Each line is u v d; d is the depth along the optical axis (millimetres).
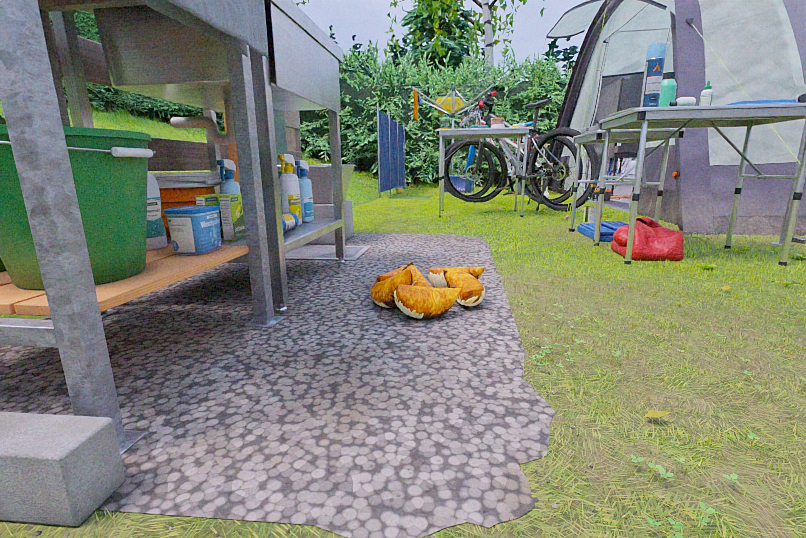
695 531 483
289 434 665
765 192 2523
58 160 534
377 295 1248
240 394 786
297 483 562
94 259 710
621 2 4488
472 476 570
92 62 1367
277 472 582
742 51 2783
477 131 3311
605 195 4974
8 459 479
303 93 1282
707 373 847
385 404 747
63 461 475
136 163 742
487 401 752
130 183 734
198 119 1443
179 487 557
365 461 602
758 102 1630
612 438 649
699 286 1449
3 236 662
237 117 1008
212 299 1364
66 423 532
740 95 2714
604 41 4945
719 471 576
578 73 5755
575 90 5938
